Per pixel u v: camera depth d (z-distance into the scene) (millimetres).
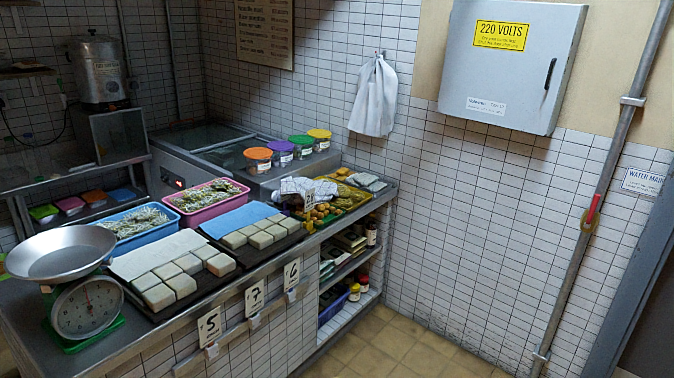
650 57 1310
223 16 2645
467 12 1573
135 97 2633
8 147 2182
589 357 1784
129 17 2458
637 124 1443
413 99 1969
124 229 1516
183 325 1278
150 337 1191
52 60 2218
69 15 2217
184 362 1336
